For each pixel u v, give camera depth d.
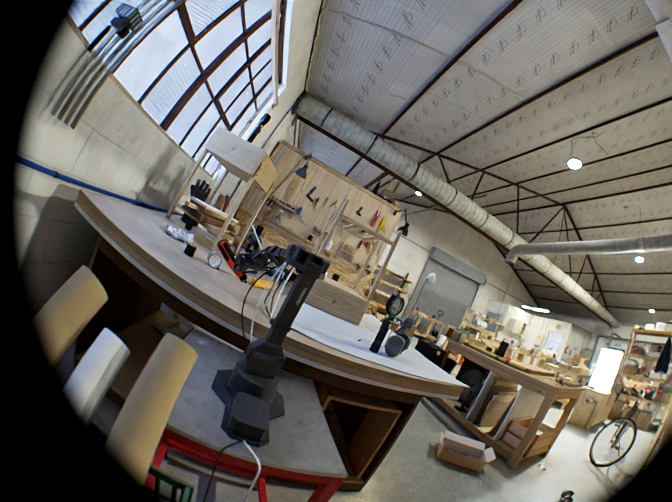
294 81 2.905
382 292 8.592
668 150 2.572
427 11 2.008
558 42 1.878
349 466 0.887
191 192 1.488
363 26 2.326
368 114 4.240
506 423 1.664
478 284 10.742
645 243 1.983
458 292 10.281
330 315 1.404
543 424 1.615
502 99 3.137
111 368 0.187
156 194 1.287
